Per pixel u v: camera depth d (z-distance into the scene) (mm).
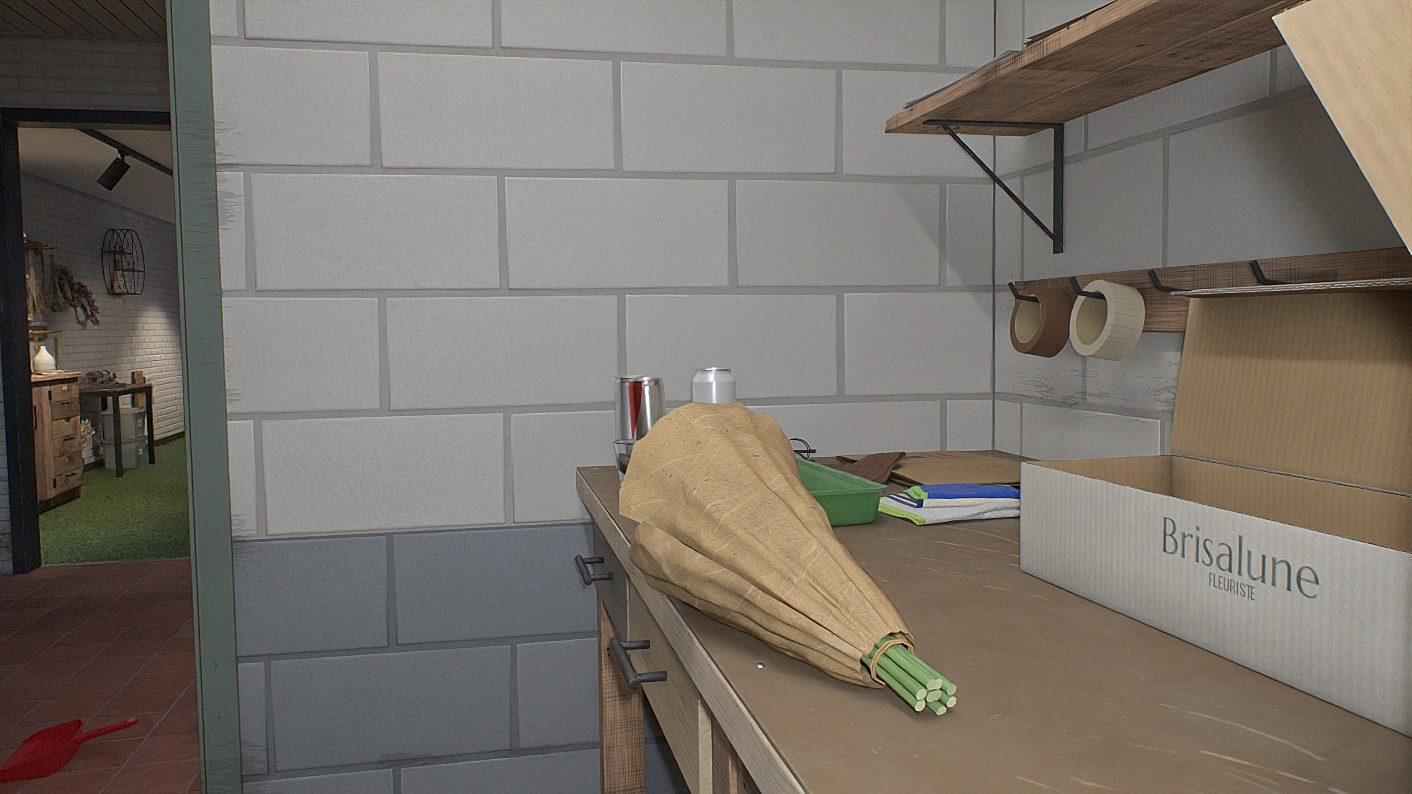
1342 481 833
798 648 720
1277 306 920
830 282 1905
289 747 1757
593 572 1847
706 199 1850
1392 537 790
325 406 1737
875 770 562
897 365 1941
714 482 818
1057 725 621
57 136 6432
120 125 5071
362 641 1771
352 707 1775
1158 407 1504
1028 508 988
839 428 1925
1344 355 845
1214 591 745
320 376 1733
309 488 1739
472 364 1782
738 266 1868
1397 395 794
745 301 1875
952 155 1940
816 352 1908
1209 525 748
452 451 1784
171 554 5460
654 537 832
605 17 1794
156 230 10990
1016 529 1210
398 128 1735
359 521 1759
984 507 1260
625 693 1774
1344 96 295
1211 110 1378
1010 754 580
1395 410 794
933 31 1918
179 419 11644
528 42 1770
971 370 1972
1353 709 631
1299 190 1235
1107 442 1627
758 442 875
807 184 1885
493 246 1778
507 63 1765
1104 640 785
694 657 815
